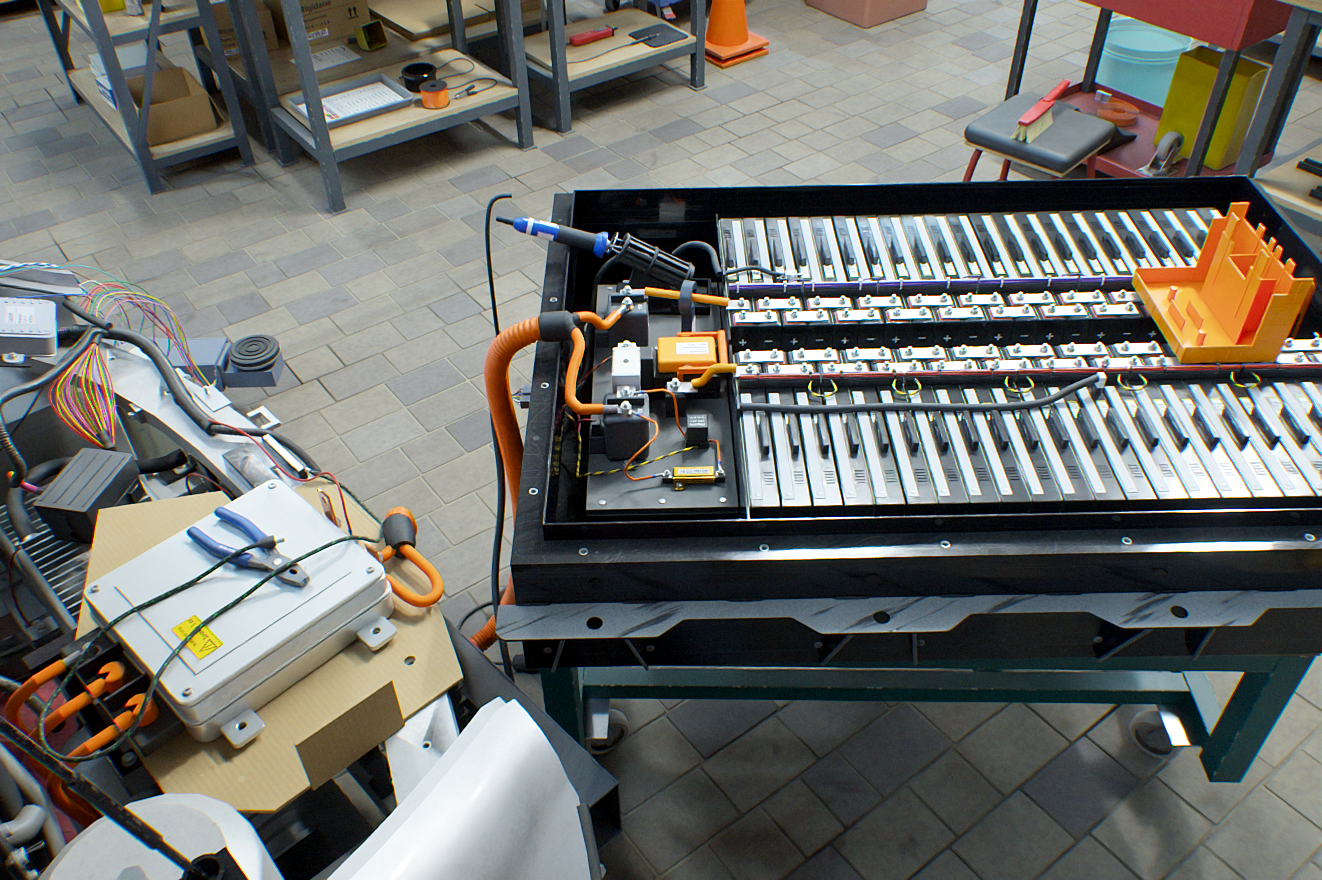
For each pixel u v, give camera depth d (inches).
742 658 51.82
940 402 55.34
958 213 71.68
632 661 51.87
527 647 51.08
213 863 35.89
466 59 150.85
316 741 42.52
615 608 48.81
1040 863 71.65
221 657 44.99
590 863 43.01
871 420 54.43
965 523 48.00
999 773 76.60
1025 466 51.67
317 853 53.47
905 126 152.85
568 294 63.17
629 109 158.48
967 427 53.15
